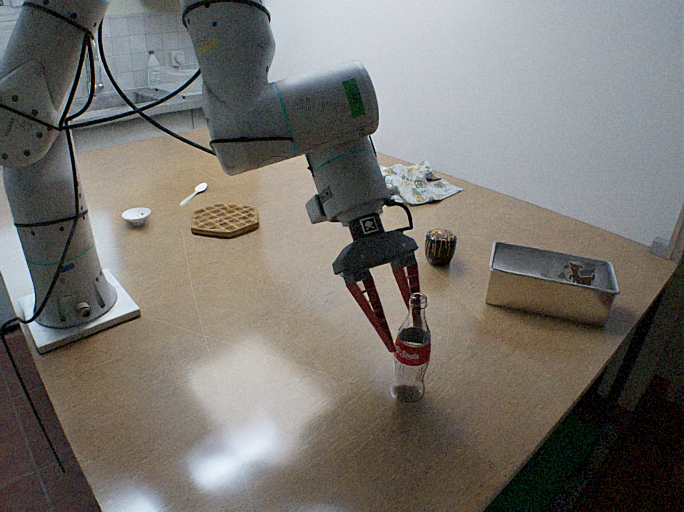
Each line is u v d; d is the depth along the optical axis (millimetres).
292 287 951
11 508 1281
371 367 750
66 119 667
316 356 770
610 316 879
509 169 1404
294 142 576
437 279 991
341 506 533
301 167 1614
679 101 994
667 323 1426
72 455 1491
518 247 956
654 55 1002
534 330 840
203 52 558
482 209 1331
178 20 2621
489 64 1340
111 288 868
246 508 525
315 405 675
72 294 777
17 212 696
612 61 1081
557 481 1212
